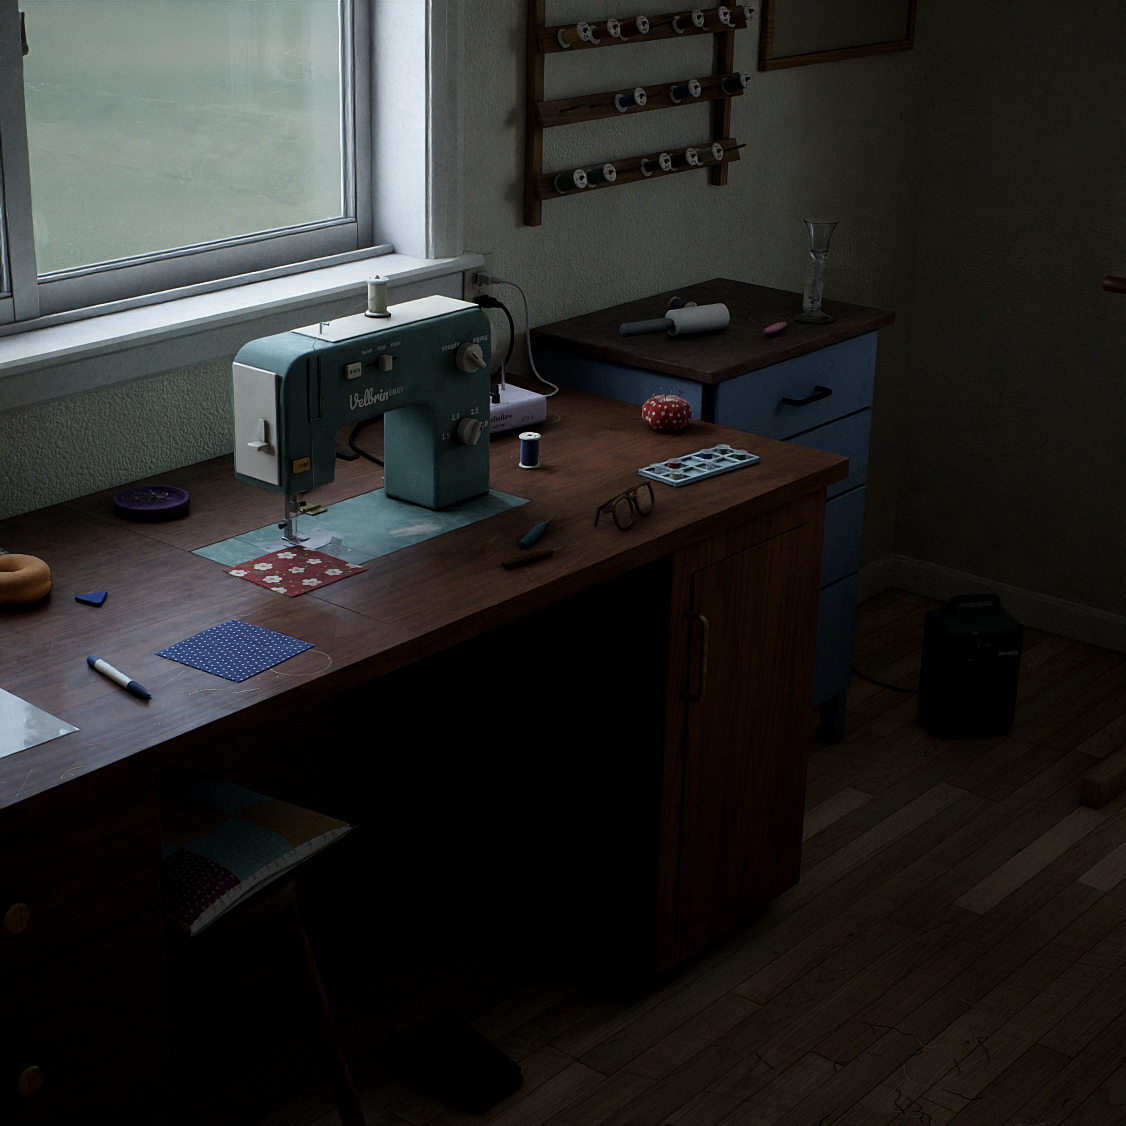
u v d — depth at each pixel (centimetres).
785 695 304.6
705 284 373.7
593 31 330.2
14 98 264.1
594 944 301.5
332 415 253.0
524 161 332.0
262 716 216.9
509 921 313.6
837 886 335.3
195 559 254.6
